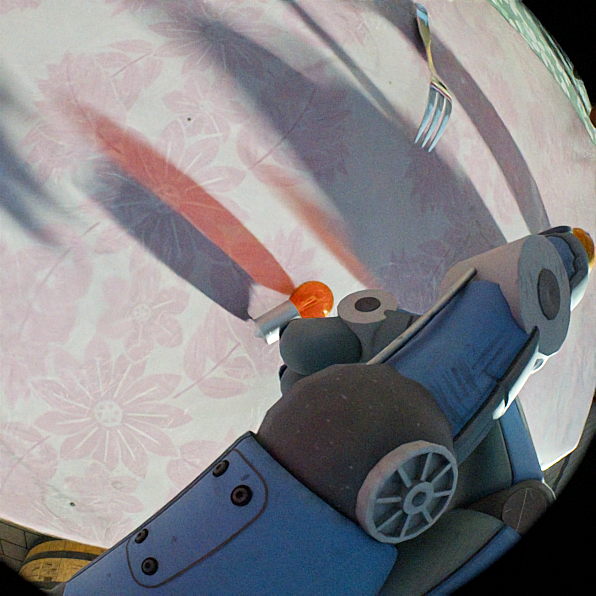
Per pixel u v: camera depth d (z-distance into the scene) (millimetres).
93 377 161
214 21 181
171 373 174
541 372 300
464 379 50
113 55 163
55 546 715
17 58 143
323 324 126
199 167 179
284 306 177
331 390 50
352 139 208
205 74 180
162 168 173
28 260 152
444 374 51
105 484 159
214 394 180
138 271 169
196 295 178
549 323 53
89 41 158
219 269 182
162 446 171
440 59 246
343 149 206
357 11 217
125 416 165
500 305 56
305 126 198
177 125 175
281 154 193
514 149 279
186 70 176
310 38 202
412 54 233
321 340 123
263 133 190
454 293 65
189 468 175
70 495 152
